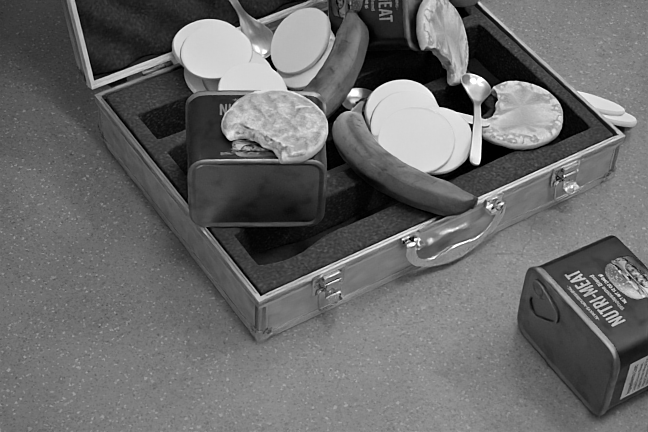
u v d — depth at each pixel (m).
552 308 1.346
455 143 1.463
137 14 1.531
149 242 1.465
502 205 1.441
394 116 1.472
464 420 1.340
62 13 1.684
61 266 1.442
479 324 1.412
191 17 1.554
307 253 1.388
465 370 1.376
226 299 1.418
